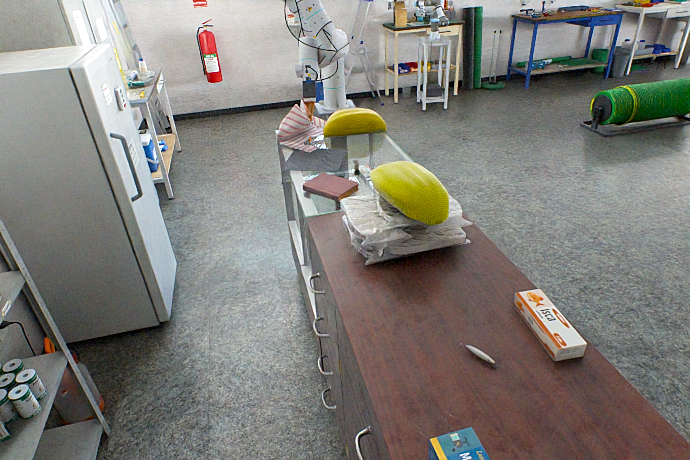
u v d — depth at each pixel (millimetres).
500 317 1174
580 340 1040
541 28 6312
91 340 2482
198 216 3604
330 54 2306
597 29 6520
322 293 1502
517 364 1042
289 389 2135
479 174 3979
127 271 2287
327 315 1546
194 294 2773
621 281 2666
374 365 1062
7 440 1413
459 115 5350
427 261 1397
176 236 3363
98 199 2072
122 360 2346
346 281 1334
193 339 2447
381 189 1418
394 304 1238
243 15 5352
